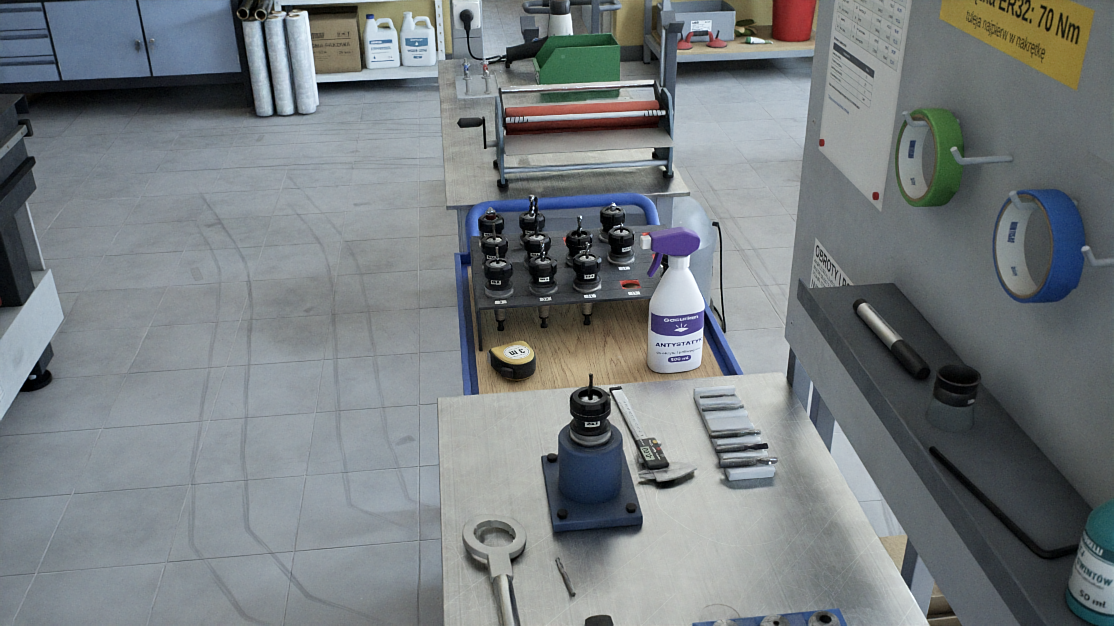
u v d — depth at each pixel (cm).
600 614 114.1
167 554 256.7
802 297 112.0
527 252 191.0
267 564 253.0
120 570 251.7
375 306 368.7
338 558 254.5
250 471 285.6
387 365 333.5
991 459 86.1
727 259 398.1
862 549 122.6
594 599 116.1
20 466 288.9
